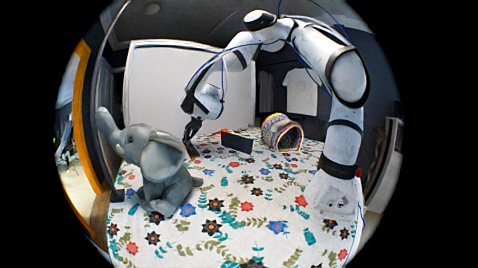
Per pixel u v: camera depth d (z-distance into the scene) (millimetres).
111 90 1203
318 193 190
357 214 79
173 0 558
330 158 181
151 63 562
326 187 169
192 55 736
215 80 921
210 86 462
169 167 205
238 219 206
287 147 636
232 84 1042
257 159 511
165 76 660
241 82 1106
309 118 1439
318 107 1283
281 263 78
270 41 284
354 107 128
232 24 1435
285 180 339
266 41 287
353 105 131
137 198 215
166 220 178
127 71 445
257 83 1562
